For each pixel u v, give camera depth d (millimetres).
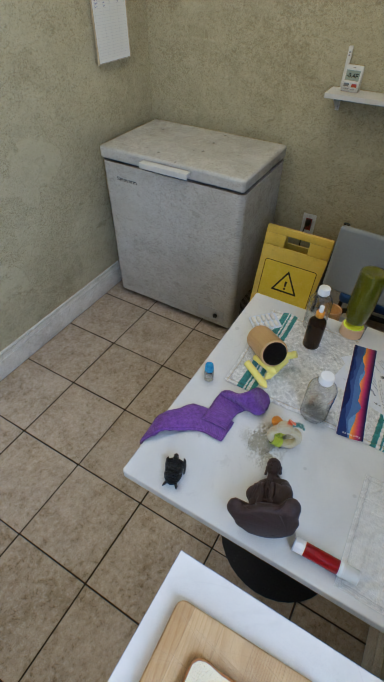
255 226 1828
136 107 2029
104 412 1773
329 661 494
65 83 1612
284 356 932
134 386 1879
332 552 693
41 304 1958
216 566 1339
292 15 1578
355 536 711
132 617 1235
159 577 1314
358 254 1384
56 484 1536
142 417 1756
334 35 1549
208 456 821
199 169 1601
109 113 1883
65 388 1867
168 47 1899
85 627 1216
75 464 1596
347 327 1050
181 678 468
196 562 572
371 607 635
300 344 1048
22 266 1767
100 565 1338
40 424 1726
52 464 1595
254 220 1784
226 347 1043
